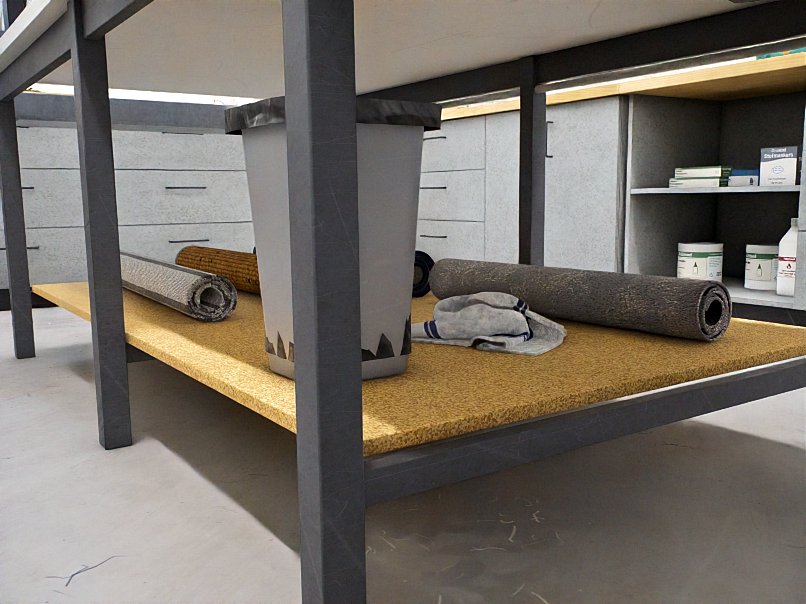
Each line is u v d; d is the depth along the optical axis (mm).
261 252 1096
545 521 1131
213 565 1011
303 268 727
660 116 3006
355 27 1631
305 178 707
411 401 963
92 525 1141
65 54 1528
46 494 1264
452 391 1009
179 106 2853
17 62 1944
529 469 1345
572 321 1550
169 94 4198
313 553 764
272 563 1013
